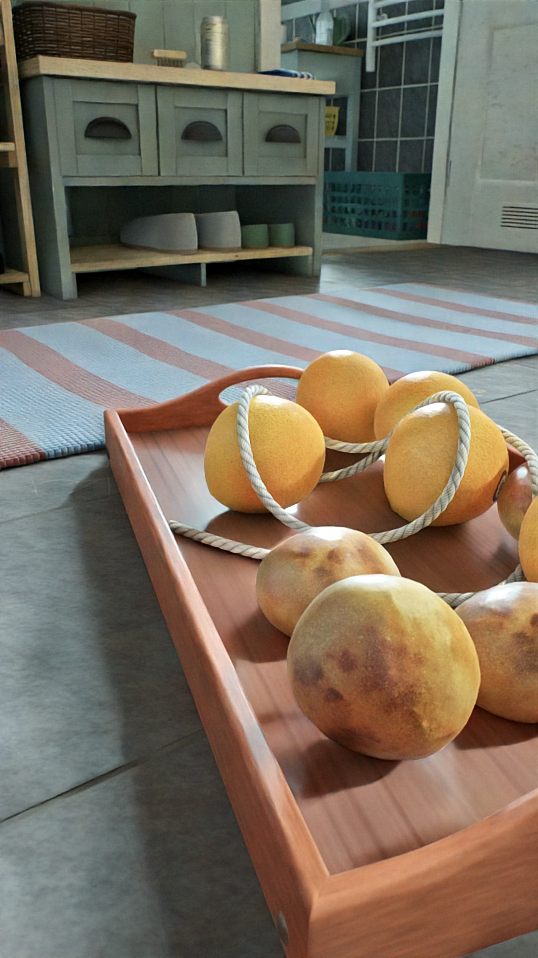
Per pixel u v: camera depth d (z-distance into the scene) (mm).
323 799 311
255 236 1888
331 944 248
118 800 343
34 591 510
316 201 1909
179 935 282
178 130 1647
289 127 1794
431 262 2303
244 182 1775
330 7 3383
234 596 458
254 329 1307
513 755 335
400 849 288
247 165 1763
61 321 1388
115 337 1236
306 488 538
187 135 1643
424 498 512
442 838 293
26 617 481
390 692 295
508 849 260
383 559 418
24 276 1612
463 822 300
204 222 1836
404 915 255
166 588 458
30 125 1547
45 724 389
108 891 300
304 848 262
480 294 1670
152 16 1908
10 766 361
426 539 530
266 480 519
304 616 324
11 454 726
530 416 880
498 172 2524
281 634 421
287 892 262
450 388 596
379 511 572
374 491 607
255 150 1763
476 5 2434
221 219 1807
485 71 2467
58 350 1148
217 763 363
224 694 339
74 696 410
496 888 266
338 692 303
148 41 1922
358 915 247
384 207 2967
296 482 527
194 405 746
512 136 2449
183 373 1027
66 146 1512
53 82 1460
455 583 474
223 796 346
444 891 257
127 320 1353
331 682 305
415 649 297
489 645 346
